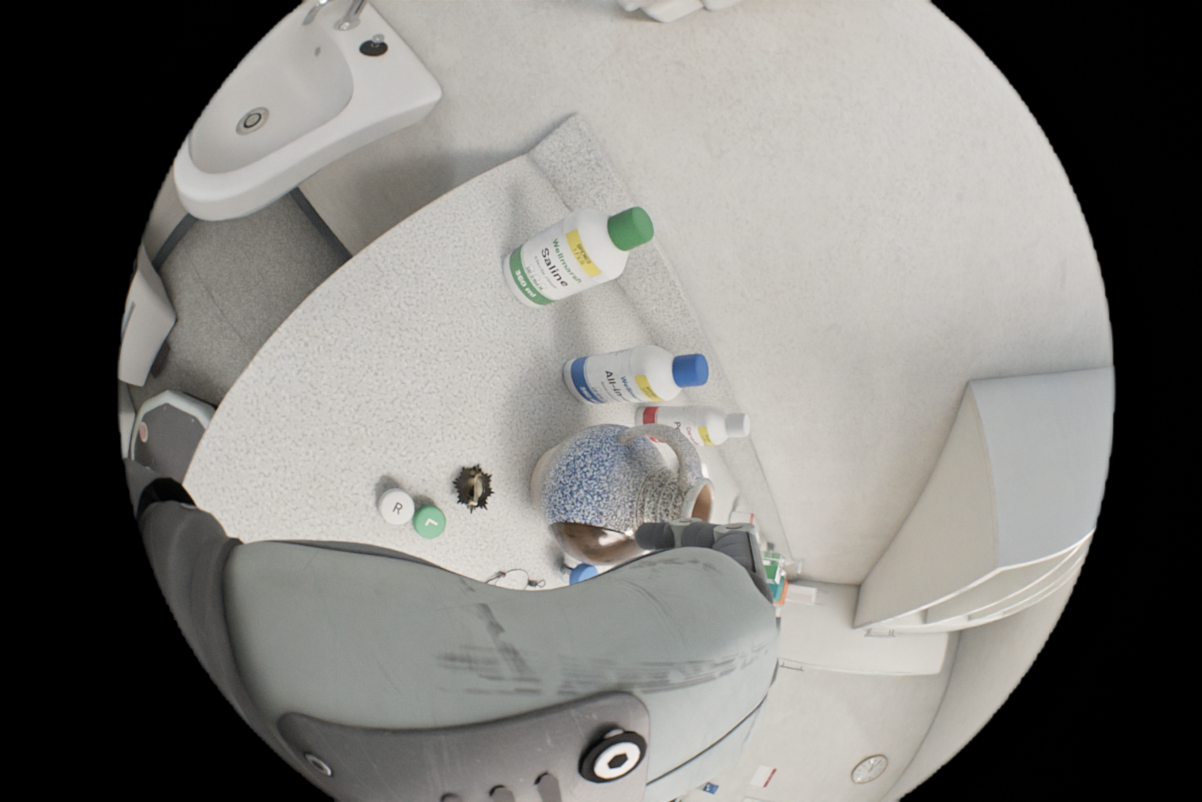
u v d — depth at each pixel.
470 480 0.272
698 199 0.333
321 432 0.175
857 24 0.095
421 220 0.240
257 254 0.520
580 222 0.235
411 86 0.245
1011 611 0.312
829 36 0.124
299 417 0.162
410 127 0.350
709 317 0.470
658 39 0.194
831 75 0.158
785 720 1.336
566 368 0.368
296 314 0.160
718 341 0.501
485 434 0.291
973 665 0.534
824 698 1.312
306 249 0.662
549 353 0.360
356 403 0.199
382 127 0.245
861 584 1.384
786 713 1.378
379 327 0.216
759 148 0.256
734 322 0.457
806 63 0.161
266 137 0.167
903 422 0.437
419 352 0.244
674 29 0.180
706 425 0.403
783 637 1.484
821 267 0.328
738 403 0.601
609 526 0.245
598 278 0.268
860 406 0.463
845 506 0.744
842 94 0.168
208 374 0.409
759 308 0.418
